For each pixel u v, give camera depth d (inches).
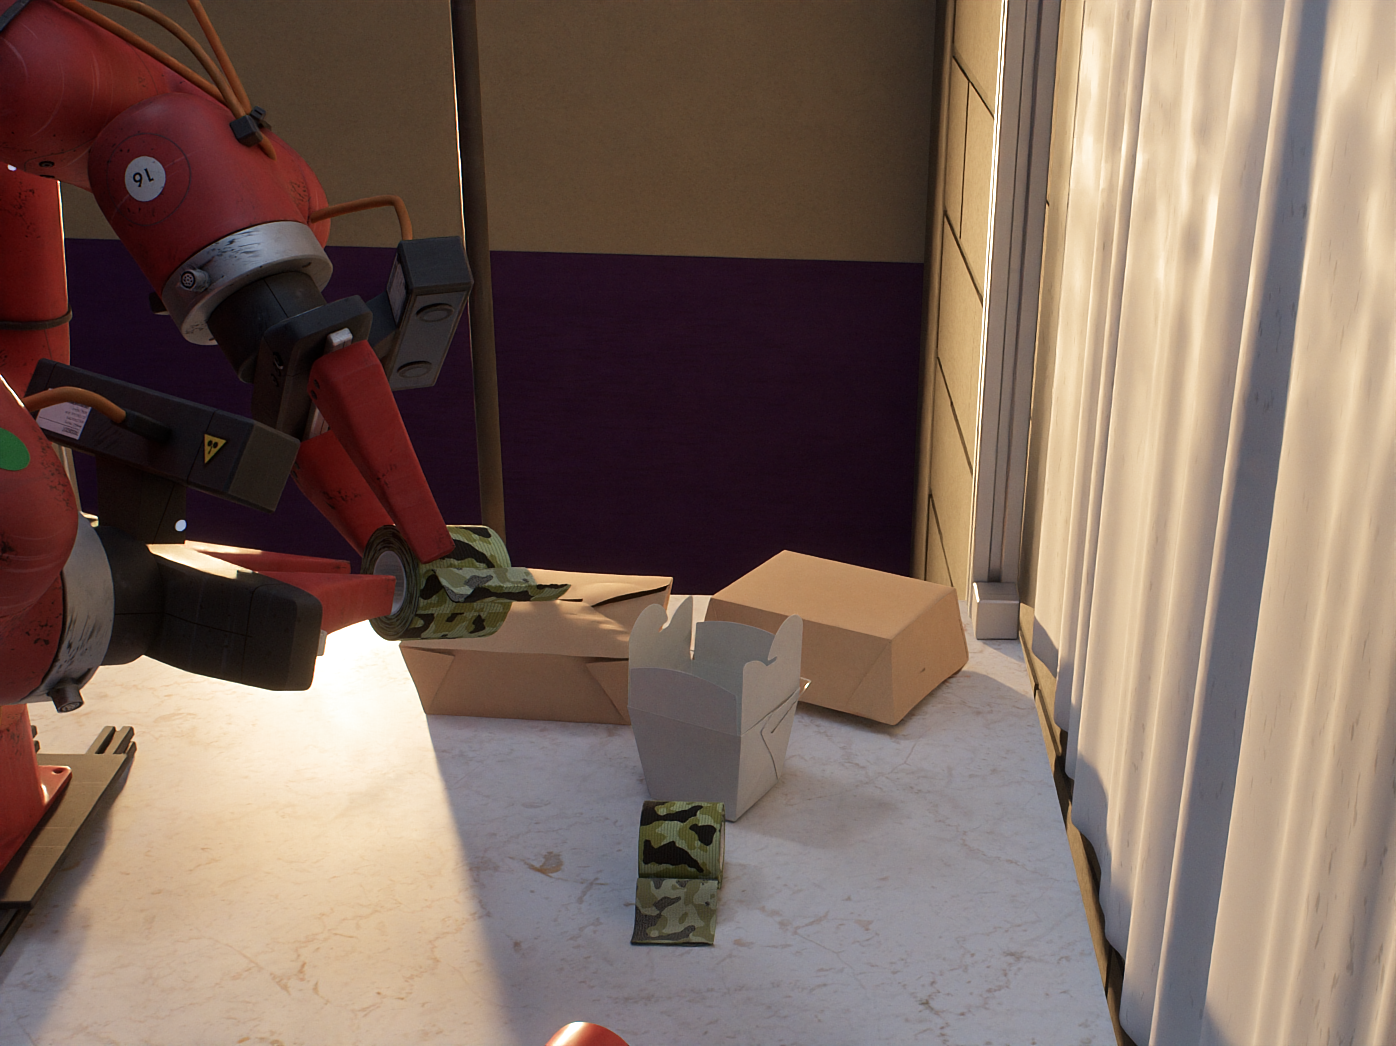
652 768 50.05
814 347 111.13
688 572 116.63
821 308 110.13
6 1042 40.13
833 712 55.91
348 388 32.77
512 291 107.73
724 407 112.16
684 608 50.78
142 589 27.52
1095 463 49.21
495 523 59.21
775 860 48.36
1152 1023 39.34
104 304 105.57
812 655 54.99
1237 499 33.66
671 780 49.97
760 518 115.55
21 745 45.00
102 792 47.54
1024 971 44.58
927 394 107.00
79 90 34.70
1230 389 35.11
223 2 99.40
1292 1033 29.38
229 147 34.41
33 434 24.44
